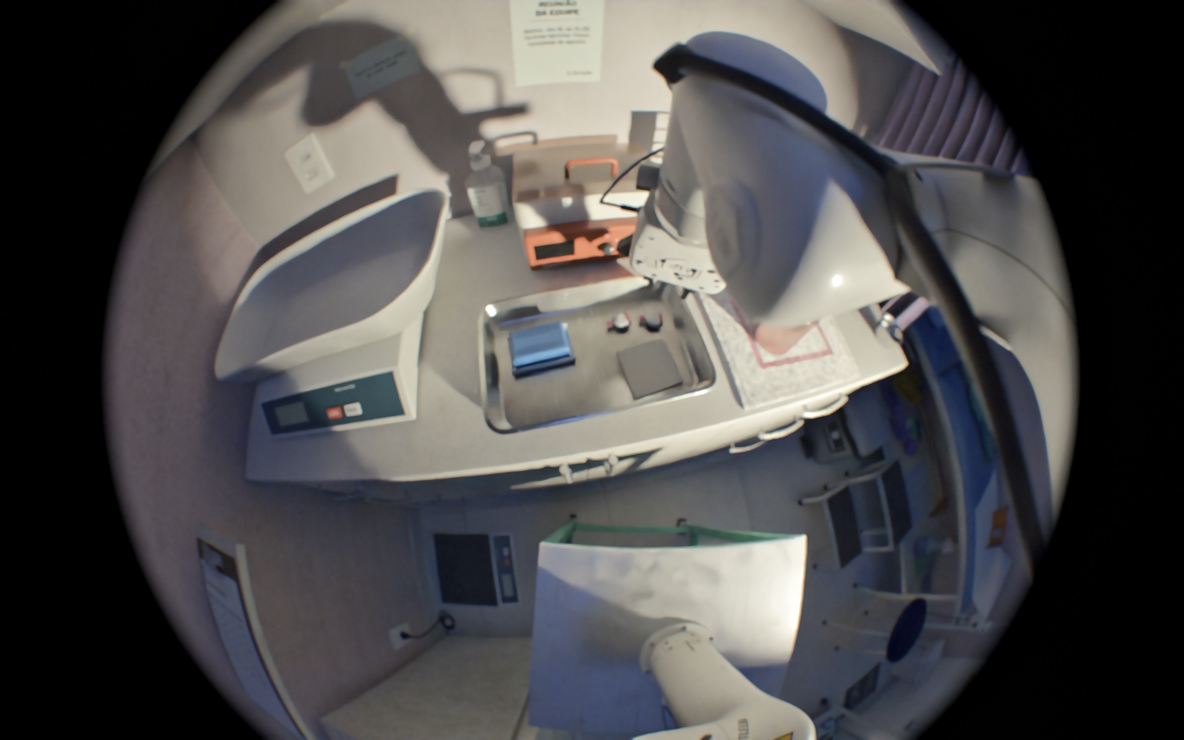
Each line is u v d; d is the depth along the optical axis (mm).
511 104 376
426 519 1090
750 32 230
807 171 55
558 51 293
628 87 374
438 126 374
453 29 206
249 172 220
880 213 52
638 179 179
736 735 87
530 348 391
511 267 497
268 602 234
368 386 349
